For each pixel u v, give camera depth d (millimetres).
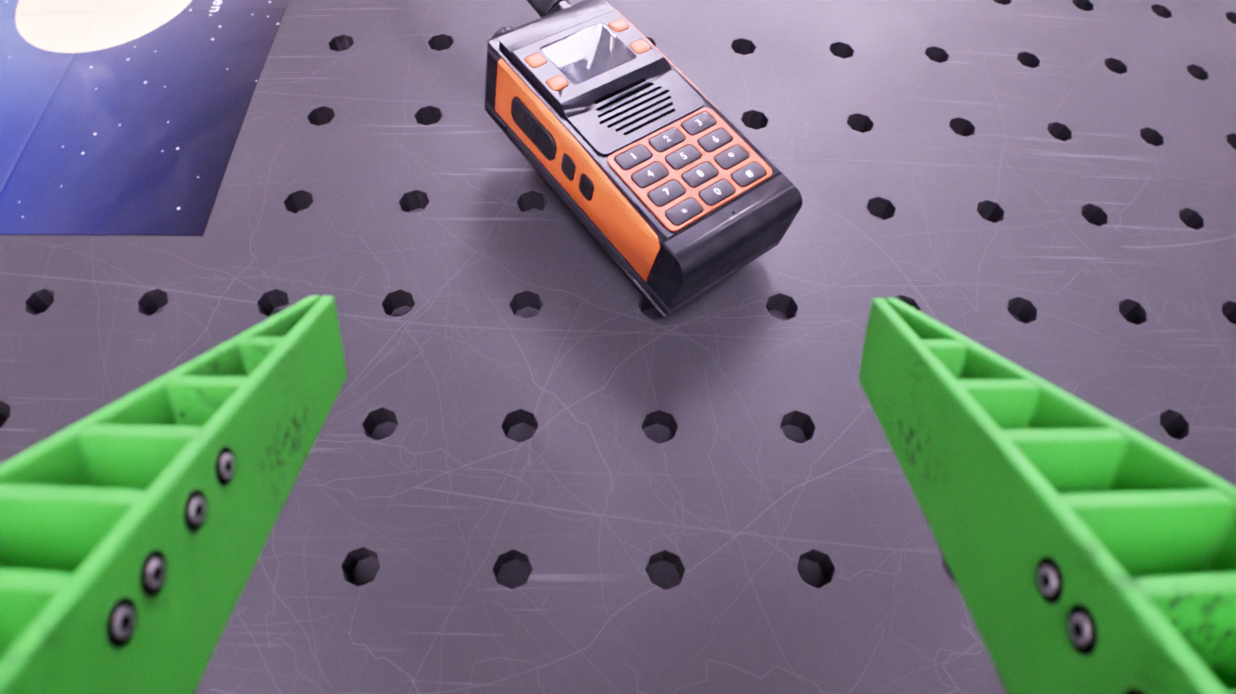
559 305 305
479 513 263
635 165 276
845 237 325
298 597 247
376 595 249
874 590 253
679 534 261
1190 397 291
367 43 380
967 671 240
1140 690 62
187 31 384
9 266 310
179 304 302
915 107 366
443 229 323
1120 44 397
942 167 347
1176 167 353
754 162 285
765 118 361
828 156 348
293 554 254
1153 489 87
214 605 89
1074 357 299
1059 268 320
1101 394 291
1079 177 347
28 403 279
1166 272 321
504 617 246
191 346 293
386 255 316
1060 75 382
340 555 255
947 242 326
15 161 339
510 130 313
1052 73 383
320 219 324
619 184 272
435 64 373
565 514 264
